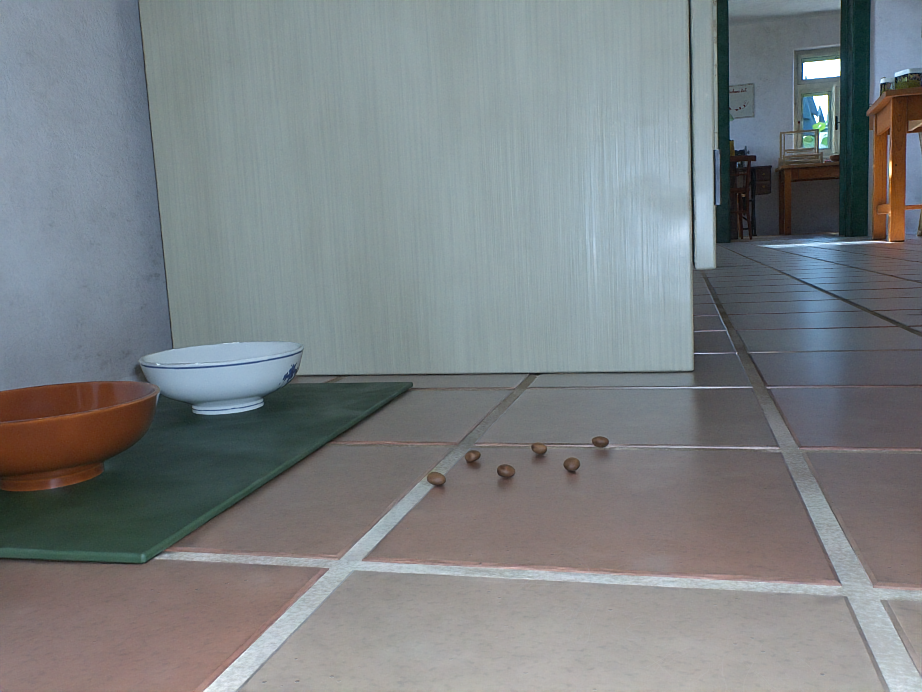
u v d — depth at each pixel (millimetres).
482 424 598
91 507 426
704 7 752
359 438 569
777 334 985
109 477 482
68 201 776
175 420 639
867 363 755
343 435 580
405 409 661
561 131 758
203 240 867
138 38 881
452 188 791
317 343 851
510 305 793
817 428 528
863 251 3334
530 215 776
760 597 294
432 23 774
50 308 751
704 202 776
